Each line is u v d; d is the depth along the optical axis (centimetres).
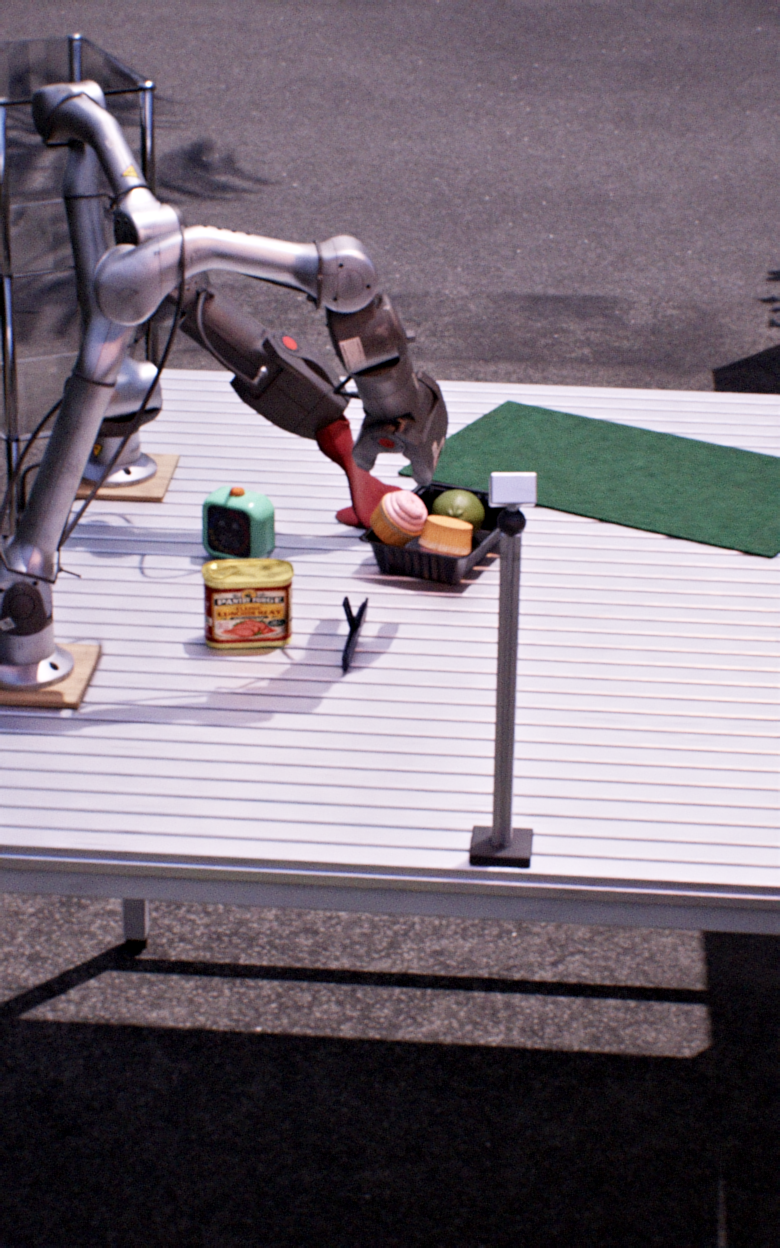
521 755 307.2
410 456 322.6
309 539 357.3
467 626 336.2
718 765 305.8
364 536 347.0
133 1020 427.6
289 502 367.6
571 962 443.7
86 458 311.5
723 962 444.3
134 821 293.2
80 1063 417.3
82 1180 392.3
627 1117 407.3
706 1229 384.6
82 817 293.8
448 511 353.0
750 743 310.4
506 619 278.0
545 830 292.8
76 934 448.9
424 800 298.1
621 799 299.2
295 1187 391.6
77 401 307.8
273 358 347.6
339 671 324.5
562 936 450.5
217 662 326.1
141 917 442.2
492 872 285.8
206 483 372.8
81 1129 402.8
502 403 398.7
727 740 311.0
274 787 300.1
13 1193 389.5
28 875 290.9
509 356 683.7
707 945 448.7
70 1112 406.4
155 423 391.3
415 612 338.7
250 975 439.1
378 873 287.0
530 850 286.7
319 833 291.6
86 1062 417.6
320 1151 399.0
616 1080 415.4
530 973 440.7
